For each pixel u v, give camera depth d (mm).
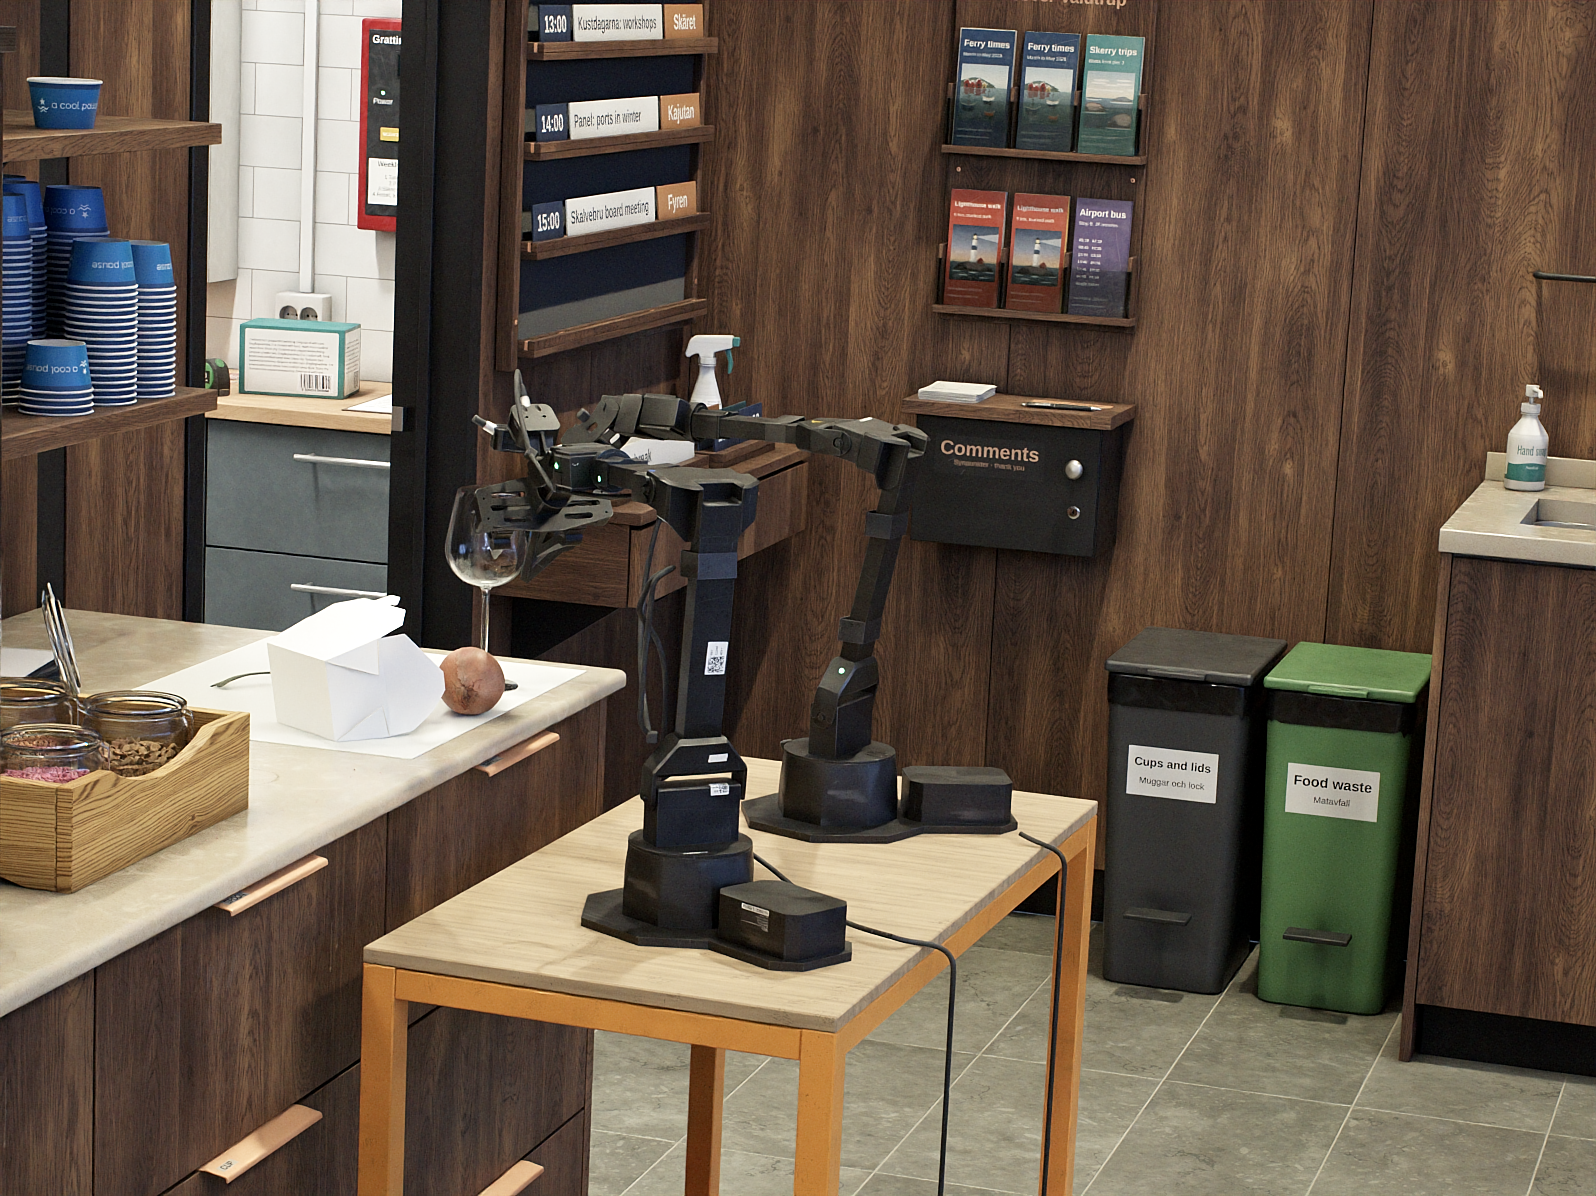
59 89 3760
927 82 6331
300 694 3695
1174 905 6057
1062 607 6421
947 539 6276
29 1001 2812
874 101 6366
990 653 6477
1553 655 5569
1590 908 5619
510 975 3274
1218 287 6237
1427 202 6103
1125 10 6191
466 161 5462
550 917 3449
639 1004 3240
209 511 6411
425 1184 3721
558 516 3763
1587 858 5607
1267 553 6291
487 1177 3896
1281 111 6152
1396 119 6095
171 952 3093
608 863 3661
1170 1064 5681
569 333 5780
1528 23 6002
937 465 6258
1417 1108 5520
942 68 6318
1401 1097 5570
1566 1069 5731
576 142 5722
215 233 6692
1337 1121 5439
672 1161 5119
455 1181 3804
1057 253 6278
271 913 3283
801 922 3305
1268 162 6173
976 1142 5264
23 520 4246
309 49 6659
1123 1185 5109
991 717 6497
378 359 6741
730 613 3390
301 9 6667
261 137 6736
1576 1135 5427
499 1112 3911
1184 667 5963
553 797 3973
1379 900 5948
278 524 6374
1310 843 5963
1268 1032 5877
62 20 4220
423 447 5552
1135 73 6179
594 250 5982
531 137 5656
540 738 3861
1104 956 6125
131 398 3920
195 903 3079
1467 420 6146
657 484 3378
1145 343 6293
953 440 6241
